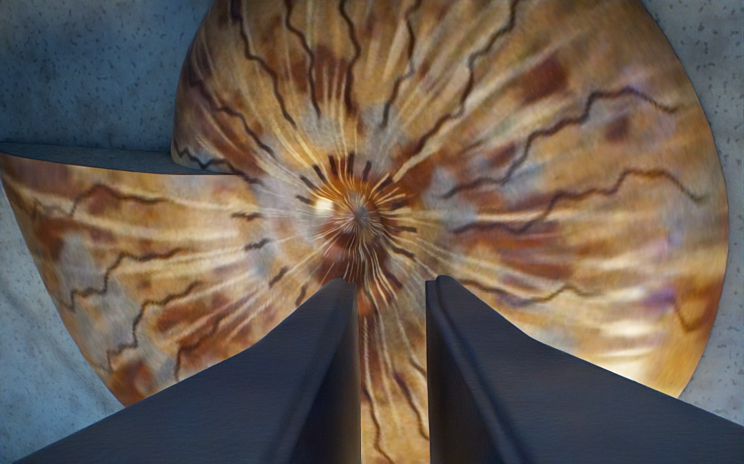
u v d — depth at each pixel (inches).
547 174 6.34
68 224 8.18
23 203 8.52
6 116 8.79
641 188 6.32
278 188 7.33
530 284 6.64
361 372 7.48
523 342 3.07
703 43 6.31
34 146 8.66
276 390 2.68
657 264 6.50
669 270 6.52
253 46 6.93
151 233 7.75
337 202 7.40
